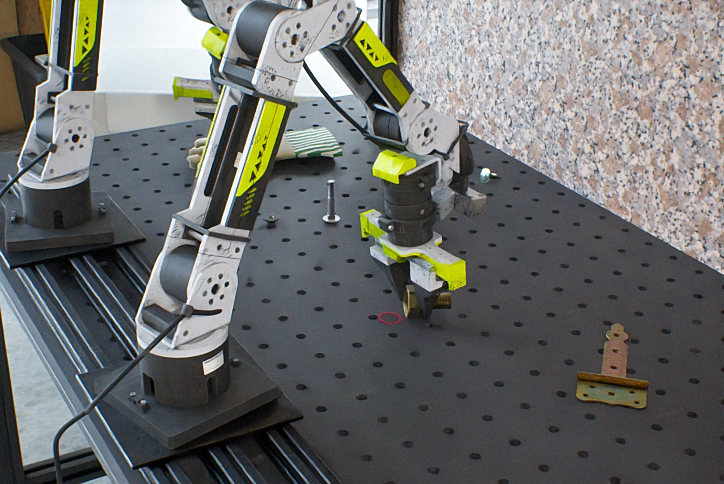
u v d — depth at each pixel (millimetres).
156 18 3654
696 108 1555
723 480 1177
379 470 1173
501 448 1210
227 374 1206
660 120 1621
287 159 1934
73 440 2649
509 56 1905
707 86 1529
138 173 1871
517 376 1336
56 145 1509
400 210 1363
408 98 1274
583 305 1496
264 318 1450
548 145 1861
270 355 1371
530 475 1169
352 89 1294
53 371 1386
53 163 1526
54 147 1508
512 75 1909
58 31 1531
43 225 1555
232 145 1189
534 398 1295
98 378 1228
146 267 1509
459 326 1438
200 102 1790
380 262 1457
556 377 1335
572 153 1811
